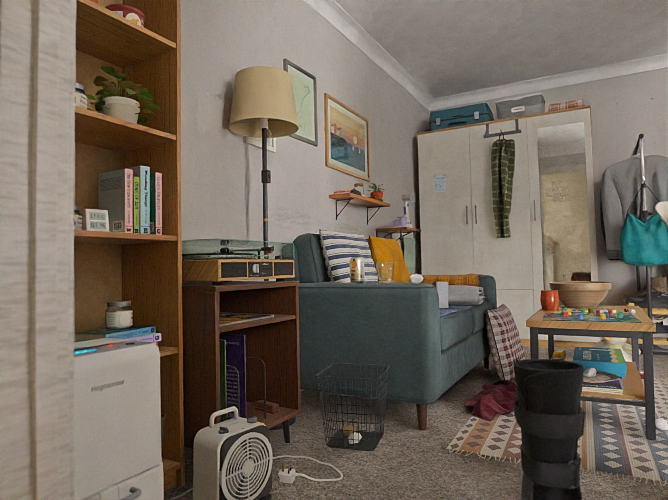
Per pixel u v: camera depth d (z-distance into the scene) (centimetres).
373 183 339.9
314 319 210.4
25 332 65.1
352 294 201.6
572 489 101.9
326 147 290.2
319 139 285.8
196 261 150.5
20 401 64.1
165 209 150.9
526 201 376.6
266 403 177.9
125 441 101.4
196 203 195.8
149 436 106.8
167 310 149.2
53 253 67.8
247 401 192.4
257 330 190.7
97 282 152.9
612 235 322.3
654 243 298.4
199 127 198.9
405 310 189.5
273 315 176.9
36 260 65.7
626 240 306.1
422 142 420.9
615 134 397.4
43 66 67.5
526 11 308.1
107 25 134.9
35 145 66.5
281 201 248.7
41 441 65.2
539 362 108.4
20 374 64.3
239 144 221.1
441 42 350.1
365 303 198.3
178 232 148.1
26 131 66.3
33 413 65.1
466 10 306.0
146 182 145.8
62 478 68.6
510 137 383.8
